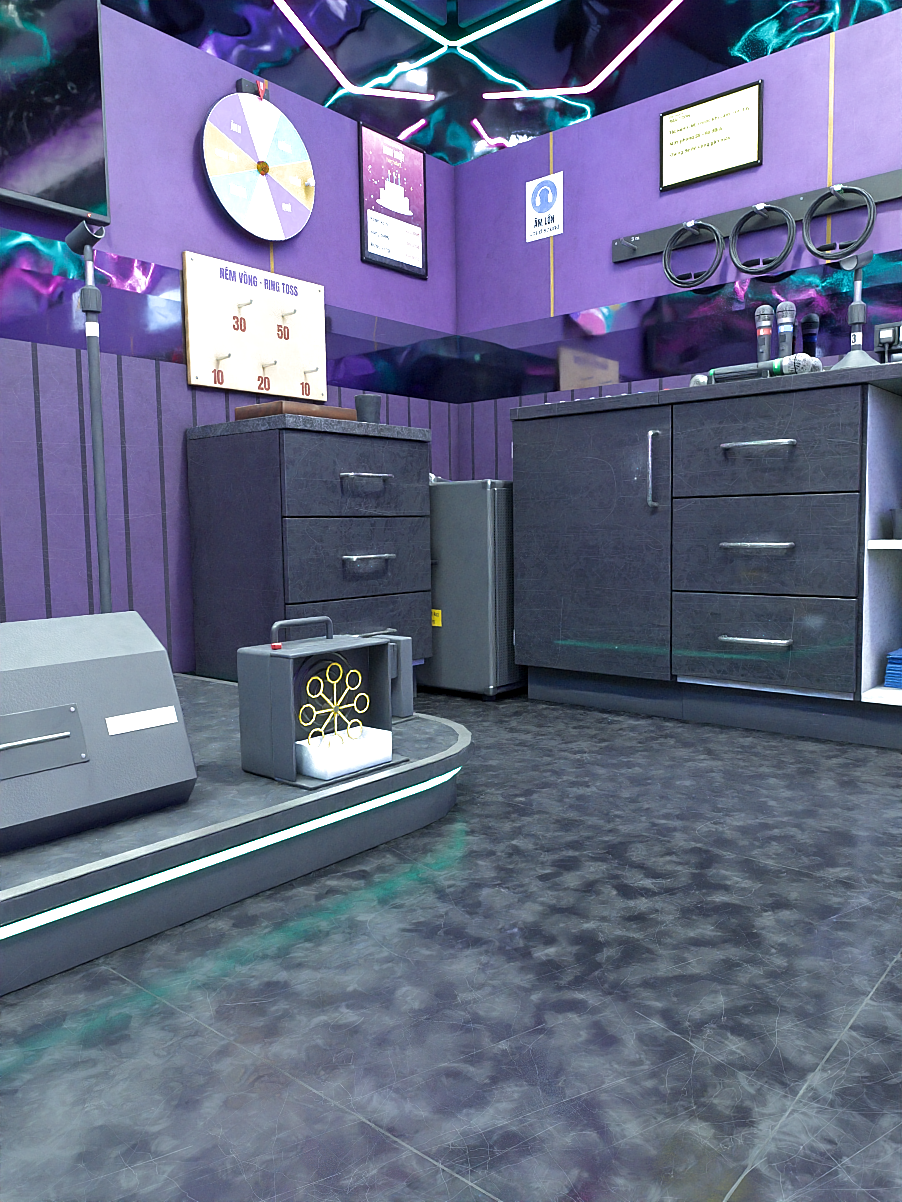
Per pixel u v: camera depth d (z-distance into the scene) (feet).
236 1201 2.271
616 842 4.777
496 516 8.430
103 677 4.073
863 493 6.482
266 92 8.536
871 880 4.223
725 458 7.060
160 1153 2.450
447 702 8.623
